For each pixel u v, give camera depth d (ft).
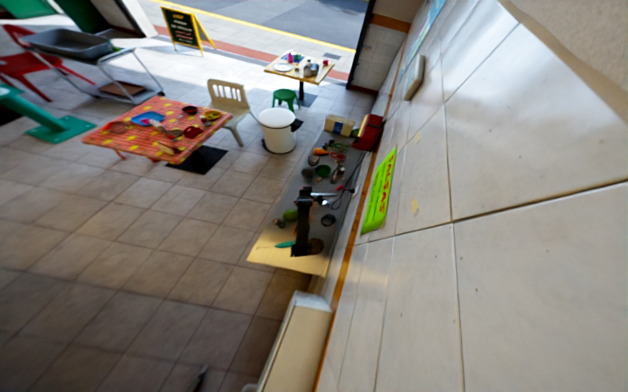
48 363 4.131
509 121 0.779
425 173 1.313
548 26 0.821
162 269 5.422
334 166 5.376
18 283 4.769
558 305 0.426
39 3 11.397
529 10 0.990
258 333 4.979
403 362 0.802
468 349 0.573
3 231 5.317
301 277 5.890
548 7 0.867
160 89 9.109
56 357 4.196
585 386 0.349
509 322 0.501
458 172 0.965
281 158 8.448
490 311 0.557
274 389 1.686
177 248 5.783
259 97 10.687
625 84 0.492
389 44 10.072
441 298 0.746
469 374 0.543
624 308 0.343
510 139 0.737
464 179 0.899
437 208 1.014
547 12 0.861
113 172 6.811
